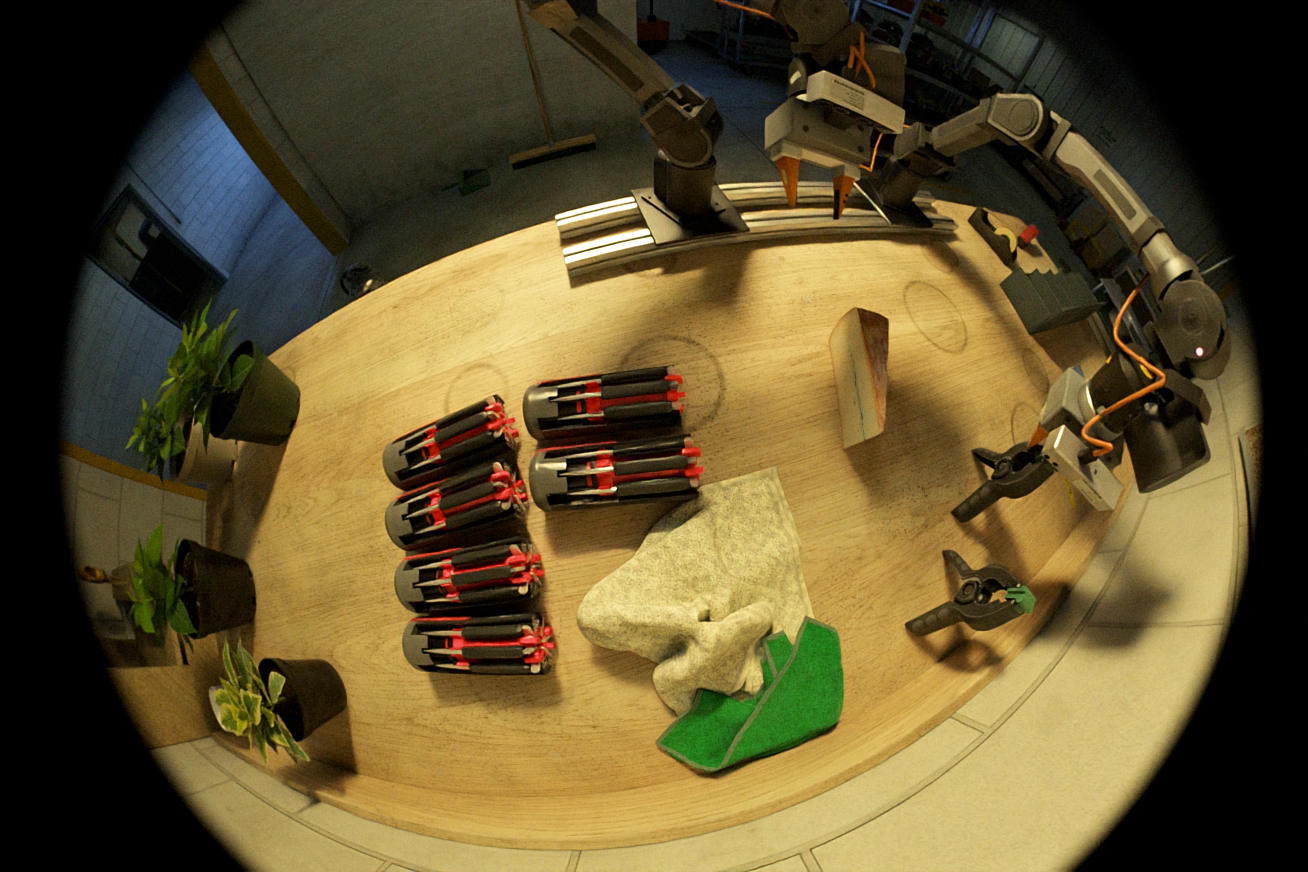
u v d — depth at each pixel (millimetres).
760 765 247
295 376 406
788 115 214
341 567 317
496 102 1466
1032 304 410
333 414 383
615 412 326
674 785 246
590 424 350
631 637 263
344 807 139
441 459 320
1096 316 774
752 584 314
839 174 258
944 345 420
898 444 372
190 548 193
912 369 405
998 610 192
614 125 1916
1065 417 170
